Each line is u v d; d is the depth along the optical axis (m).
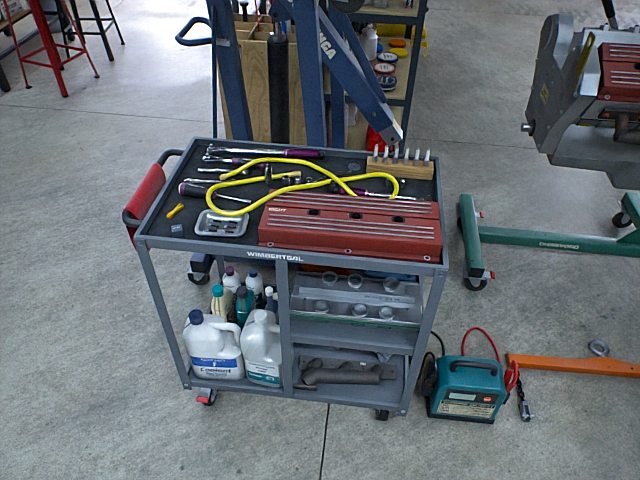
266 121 2.629
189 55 4.080
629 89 1.495
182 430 1.748
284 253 1.192
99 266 2.320
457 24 4.725
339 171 1.474
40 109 3.381
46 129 3.195
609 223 2.622
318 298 1.441
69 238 2.454
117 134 3.168
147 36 4.356
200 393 1.736
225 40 1.775
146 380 1.889
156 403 1.821
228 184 1.384
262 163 1.458
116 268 2.312
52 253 2.376
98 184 2.780
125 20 4.626
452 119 3.395
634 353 2.024
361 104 1.883
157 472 1.641
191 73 3.835
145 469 1.648
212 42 1.733
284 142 2.052
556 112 1.674
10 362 1.935
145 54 4.077
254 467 1.660
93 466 1.651
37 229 2.498
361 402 1.639
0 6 3.829
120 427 1.752
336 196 1.291
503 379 1.684
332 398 1.647
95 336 2.032
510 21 4.813
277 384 1.677
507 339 2.062
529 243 2.268
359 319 1.388
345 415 1.802
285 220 1.217
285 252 1.190
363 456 1.694
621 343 2.059
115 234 2.482
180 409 1.806
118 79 3.735
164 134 3.179
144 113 3.370
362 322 1.394
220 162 1.487
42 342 2.005
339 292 1.432
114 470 1.643
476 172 2.940
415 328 1.385
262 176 1.427
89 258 2.356
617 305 2.209
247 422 1.775
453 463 1.683
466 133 3.264
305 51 1.397
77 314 2.112
